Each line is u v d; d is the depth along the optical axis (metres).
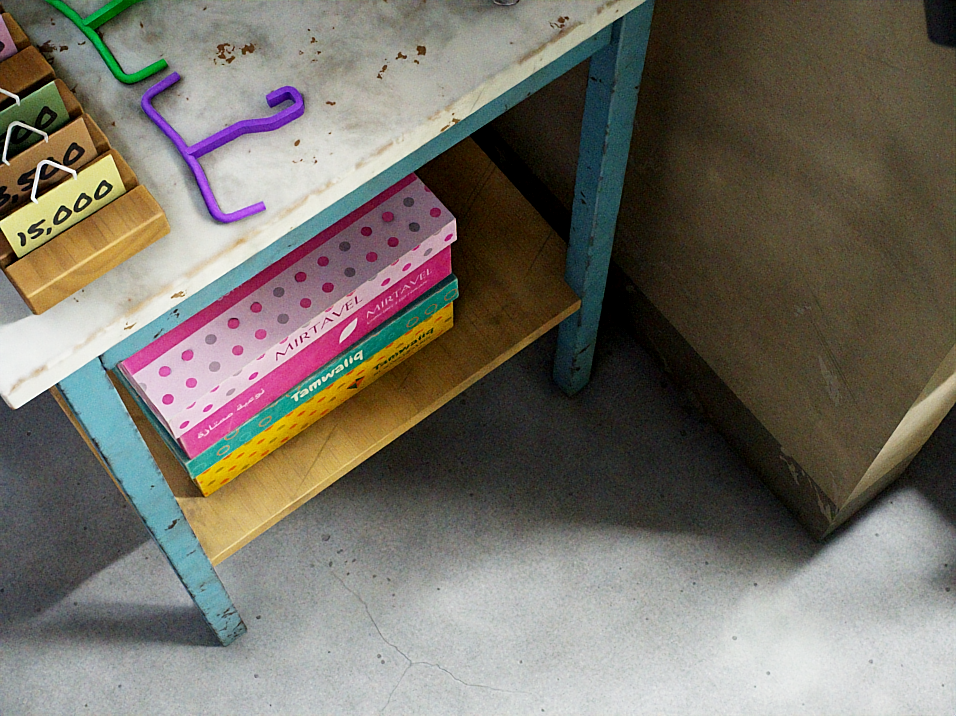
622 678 1.533
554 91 1.480
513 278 1.451
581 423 1.648
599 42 1.066
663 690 1.528
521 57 0.930
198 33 0.935
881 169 1.083
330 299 1.217
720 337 1.492
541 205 1.691
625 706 1.521
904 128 1.031
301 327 1.208
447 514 1.604
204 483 1.330
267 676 1.532
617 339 1.690
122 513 1.602
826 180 1.155
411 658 1.540
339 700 1.522
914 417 1.319
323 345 1.271
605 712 1.519
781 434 1.506
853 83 1.050
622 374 1.673
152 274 0.866
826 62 1.063
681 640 1.550
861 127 1.073
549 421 1.649
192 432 1.226
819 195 1.176
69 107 0.869
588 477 1.622
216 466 1.319
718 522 1.602
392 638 1.549
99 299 0.859
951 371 1.246
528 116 1.572
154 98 0.915
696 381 1.611
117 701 1.520
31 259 0.828
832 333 1.291
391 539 1.592
